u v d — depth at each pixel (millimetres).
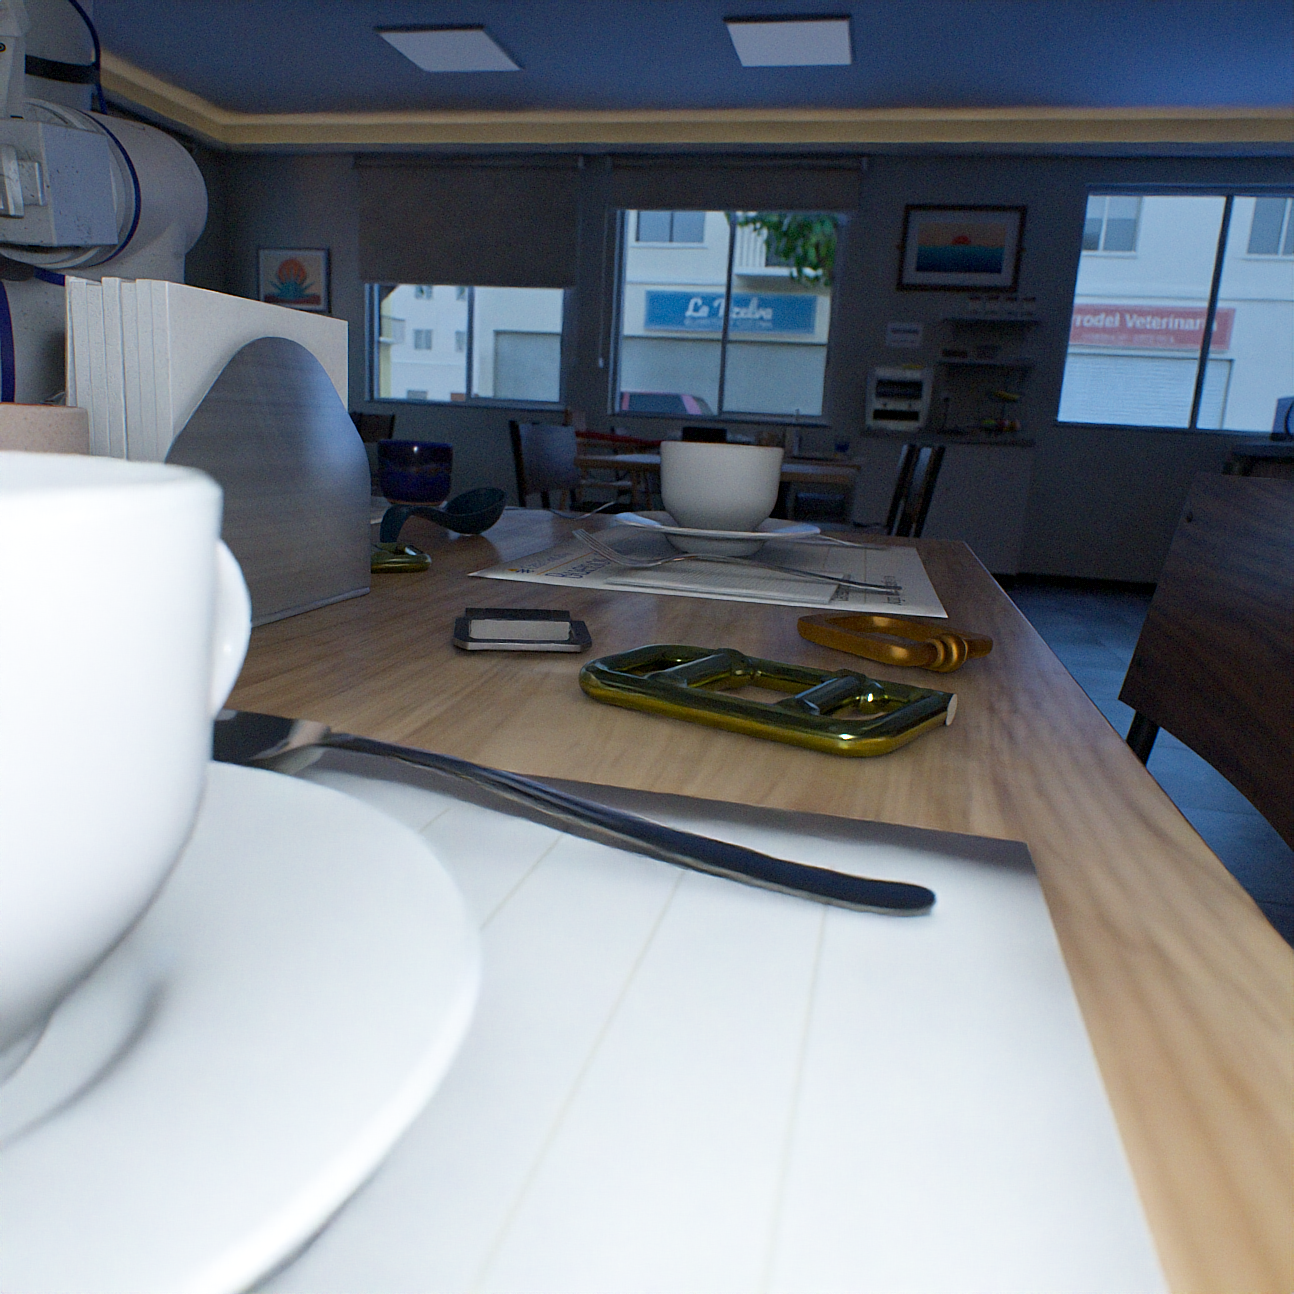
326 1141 89
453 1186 114
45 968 96
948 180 6228
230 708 289
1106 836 230
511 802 228
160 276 743
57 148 558
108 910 100
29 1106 109
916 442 6135
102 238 610
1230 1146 128
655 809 229
